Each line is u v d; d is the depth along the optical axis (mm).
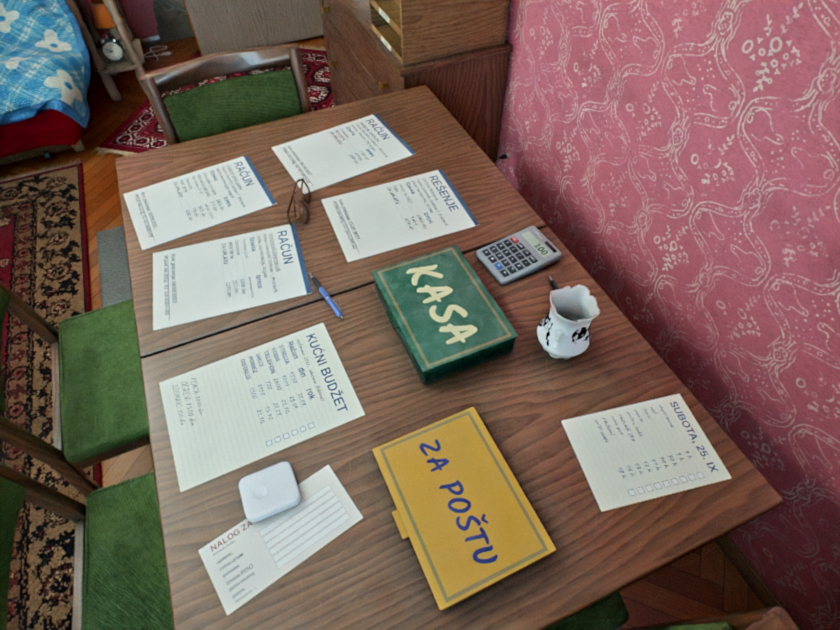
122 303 1428
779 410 1131
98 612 971
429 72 1575
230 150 1329
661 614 1351
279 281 1052
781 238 998
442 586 685
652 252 1339
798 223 958
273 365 930
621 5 1175
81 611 1000
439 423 828
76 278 2088
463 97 1687
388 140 1345
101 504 1094
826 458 1061
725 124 1030
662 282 1340
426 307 943
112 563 1022
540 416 862
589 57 1323
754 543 1336
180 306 1016
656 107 1176
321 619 687
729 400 1257
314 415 869
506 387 897
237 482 802
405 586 710
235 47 3183
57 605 1375
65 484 1574
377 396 890
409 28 1462
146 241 1128
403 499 755
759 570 1351
